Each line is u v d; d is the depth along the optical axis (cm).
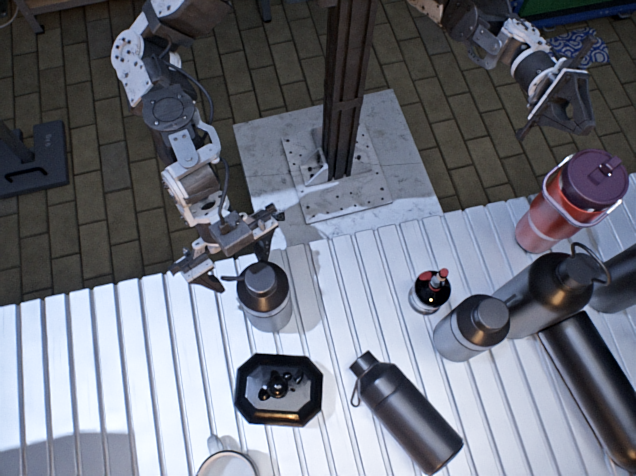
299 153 132.8
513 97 197.8
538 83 74.0
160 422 84.2
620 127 193.8
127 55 70.9
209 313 90.8
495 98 197.5
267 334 89.6
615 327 90.4
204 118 193.5
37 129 186.6
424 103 196.4
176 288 92.4
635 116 195.3
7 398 85.3
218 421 84.3
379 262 94.4
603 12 195.5
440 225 97.2
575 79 68.8
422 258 94.8
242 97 196.7
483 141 190.6
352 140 114.6
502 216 97.9
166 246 174.8
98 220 178.3
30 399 85.3
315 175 126.0
